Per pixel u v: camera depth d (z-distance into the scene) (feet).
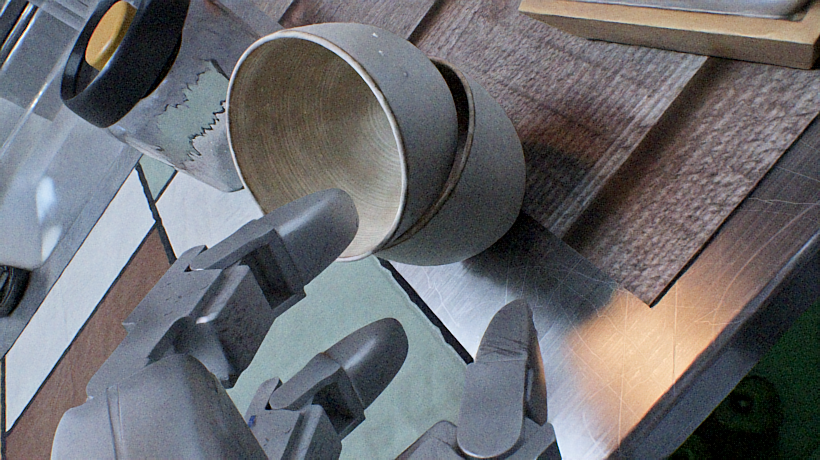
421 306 0.959
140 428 0.380
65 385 1.703
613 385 0.721
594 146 0.856
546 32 1.000
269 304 0.613
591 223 0.813
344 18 1.453
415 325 0.952
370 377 0.697
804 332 2.620
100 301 1.766
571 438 0.729
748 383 2.418
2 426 1.881
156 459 0.359
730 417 2.412
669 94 0.810
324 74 0.814
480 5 1.138
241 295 0.532
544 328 0.808
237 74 0.710
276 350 1.153
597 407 0.723
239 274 0.541
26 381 1.902
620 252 0.770
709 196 0.724
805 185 0.667
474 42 1.109
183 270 0.567
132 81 1.161
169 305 0.516
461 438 0.418
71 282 1.970
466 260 0.938
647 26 0.733
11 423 1.853
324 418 0.638
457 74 0.747
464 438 0.417
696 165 0.748
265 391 0.677
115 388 0.419
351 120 0.863
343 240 0.641
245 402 1.155
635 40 0.831
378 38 0.656
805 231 0.650
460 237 0.754
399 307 0.989
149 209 1.786
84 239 2.042
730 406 2.430
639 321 0.729
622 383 0.715
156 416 0.386
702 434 2.726
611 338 0.744
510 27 1.062
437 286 0.957
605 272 0.773
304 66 0.786
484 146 0.716
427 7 1.247
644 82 0.842
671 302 0.713
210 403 0.407
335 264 1.136
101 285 1.805
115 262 1.802
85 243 2.022
